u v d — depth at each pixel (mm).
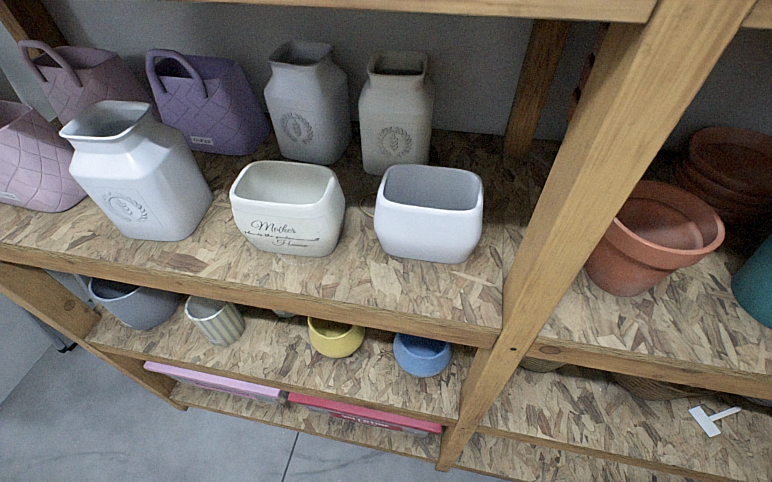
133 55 712
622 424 700
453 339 470
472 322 428
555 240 297
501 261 485
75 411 1264
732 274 463
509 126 615
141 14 647
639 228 452
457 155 635
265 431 1210
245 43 647
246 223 456
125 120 476
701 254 353
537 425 702
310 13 587
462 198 496
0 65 799
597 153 233
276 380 769
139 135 436
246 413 1115
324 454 1163
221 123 603
